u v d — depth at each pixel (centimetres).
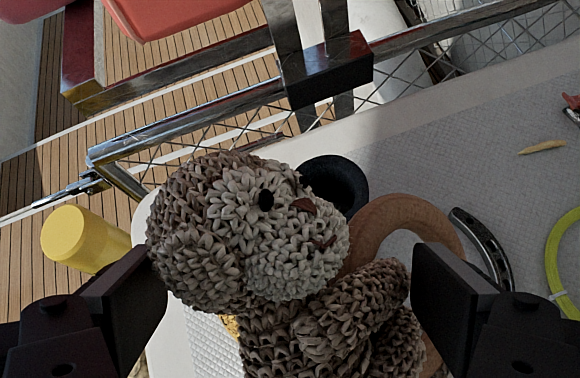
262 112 181.0
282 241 8.5
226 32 244.1
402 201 13.7
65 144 197.2
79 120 237.4
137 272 9.3
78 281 134.3
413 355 10.8
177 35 252.1
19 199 188.4
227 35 242.8
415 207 13.9
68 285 134.4
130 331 8.8
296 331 9.4
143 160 182.5
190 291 8.4
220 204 8.5
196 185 9.0
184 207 8.7
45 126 242.1
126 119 195.6
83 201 148.4
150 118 192.7
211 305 8.6
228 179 8.8
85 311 6.9
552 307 6.8
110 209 144.3
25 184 191.7
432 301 9.9
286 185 9.5
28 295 135.9
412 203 13.9
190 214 8.7
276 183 9.3
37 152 199.3
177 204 8.9
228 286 8.4
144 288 9.7
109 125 196.3
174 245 8.3
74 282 134.4
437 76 111.6
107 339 7.9
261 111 181.3
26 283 138.1
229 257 8.2
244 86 189.7
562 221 29.5
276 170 9.8
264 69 191.8
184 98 193.9
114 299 8.0
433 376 14.2
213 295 8.4
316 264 8.7
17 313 133.6
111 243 41.1
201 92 193.4
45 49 278.1
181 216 8.8
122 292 8.4
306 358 9.6
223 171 9.0
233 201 8.5
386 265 11.6
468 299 7.8
